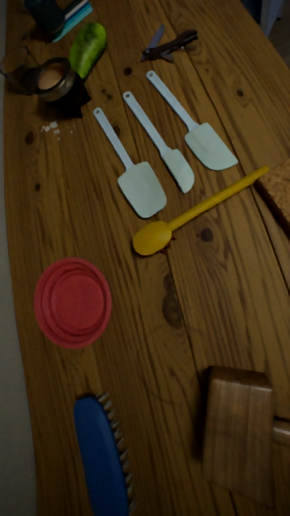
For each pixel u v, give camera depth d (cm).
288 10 146.5
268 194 36.1
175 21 54.3
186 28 52.7
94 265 44.6
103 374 39.0
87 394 38.8
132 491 32.9
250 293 35.7
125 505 29.7
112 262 43.8
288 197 34.8
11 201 54.8
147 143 47.8
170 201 43.4
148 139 47.9
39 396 41.2
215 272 38.2
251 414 26.8
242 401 27.4
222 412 27.6
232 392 28.0
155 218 43.6
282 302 34.0
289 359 31.7
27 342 44.7
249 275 36.5
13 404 39.2
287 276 34.7
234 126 43.3
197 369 35.1
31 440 39.6
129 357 38.5
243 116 43.2
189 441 32.5
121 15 60.6
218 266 38.3
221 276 37.7
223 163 41.5
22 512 34.8
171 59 50.0
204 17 52.0
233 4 50.6
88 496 34.5
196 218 41.3
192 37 50.6
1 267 48.9
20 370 43.4
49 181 52.8
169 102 47.8
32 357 43.6
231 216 39.6
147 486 32.5
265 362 32.5
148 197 43.5
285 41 141.5
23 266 49.4
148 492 32.3
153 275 41.0
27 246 50.3
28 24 73.7
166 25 54.8
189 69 49.4
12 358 42.9
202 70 48.4
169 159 44.0
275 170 36.4
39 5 54.7
